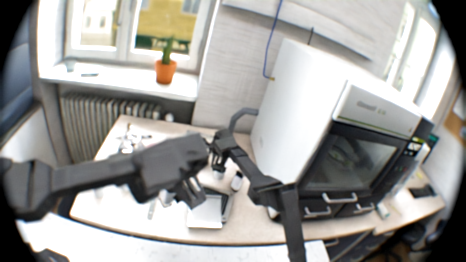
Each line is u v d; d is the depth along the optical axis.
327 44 1.012
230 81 1.099
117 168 0.256
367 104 0.487
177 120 1.430
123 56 1.210
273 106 0.929
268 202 0.446
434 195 1.259
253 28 0.950
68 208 1.031
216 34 0.953
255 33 0.965
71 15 0.975
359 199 0.757
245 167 0.583
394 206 1.051
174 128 1.136
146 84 1.098
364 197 0.759
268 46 1.008
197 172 0.360
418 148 0.637
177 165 0.294
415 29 1.178
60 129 1.295
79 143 1.290
